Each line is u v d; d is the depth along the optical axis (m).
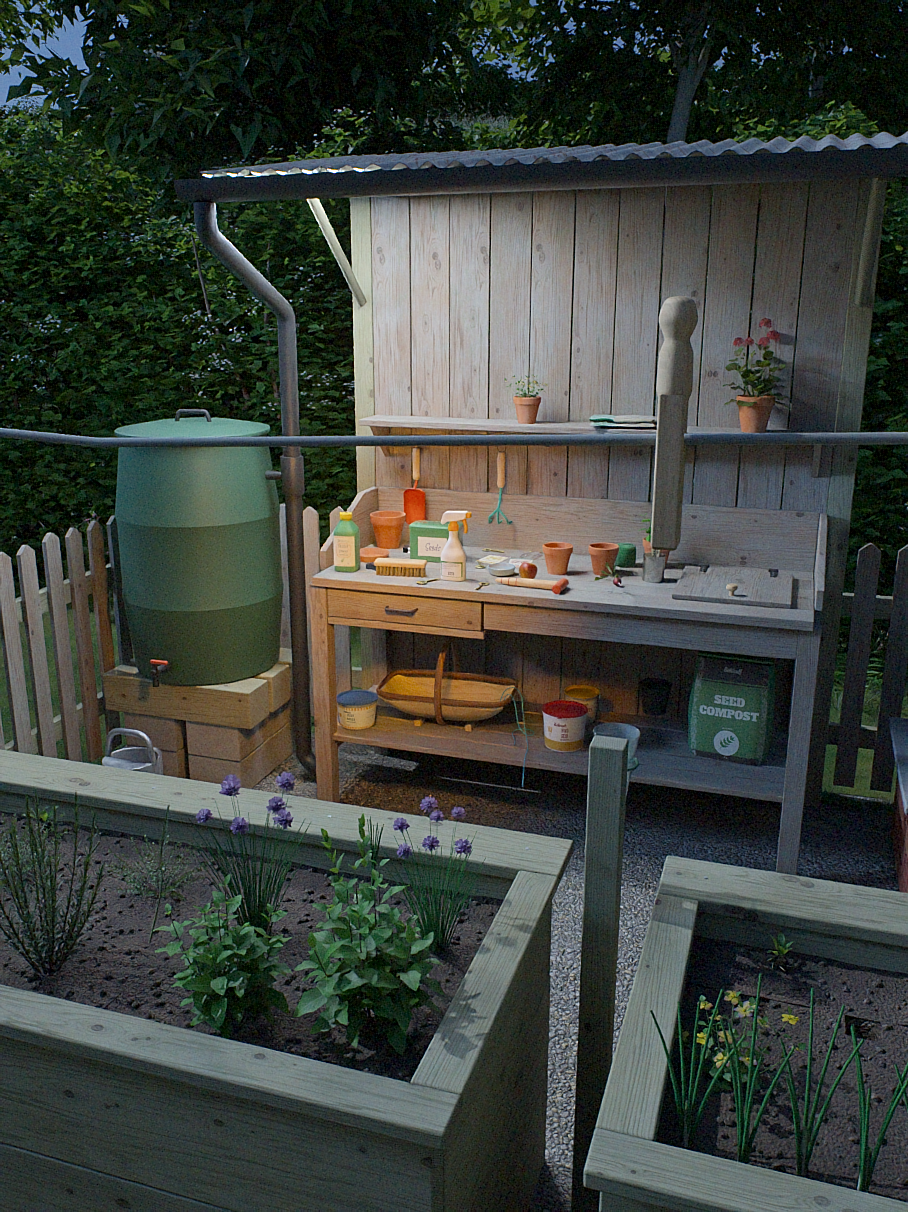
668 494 0.462
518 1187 1.943
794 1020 1.540
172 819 2.201
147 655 3.708
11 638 3.471
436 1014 1.688
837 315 3.287
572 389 3.611
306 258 5.840
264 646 3.785
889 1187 1.360
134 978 1.773
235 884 1.870
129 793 2.267
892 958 1.797
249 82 7.596
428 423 3.623
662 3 8.731
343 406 5.455
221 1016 1.565
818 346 3.327
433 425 3.619
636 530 3.634
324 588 3.442
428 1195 1.401
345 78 8.258
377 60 7.592
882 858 3.380
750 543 3.524
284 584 4.264
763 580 3.311
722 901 1.861
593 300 3.511
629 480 3.627
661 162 2.481
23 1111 1.614
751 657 3.355
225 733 3.732
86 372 6.096
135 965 1.813
